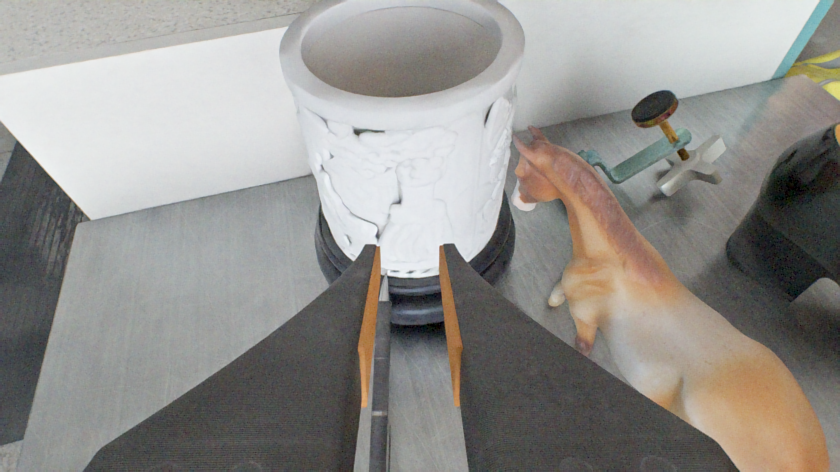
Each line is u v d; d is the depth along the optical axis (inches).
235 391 3.03
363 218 10.56
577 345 10.80
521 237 15.00
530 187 9.57
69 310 14.01
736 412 6.78
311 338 3.63
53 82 12.48
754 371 7.01
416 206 9.63
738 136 17.48
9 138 66.95
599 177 8.59
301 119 9.27
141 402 12.20
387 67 11.89
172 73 13.10
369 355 4.02
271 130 15.35
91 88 12.85
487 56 10.33
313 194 16.54
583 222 8.76
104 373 12.74
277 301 13.91
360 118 7.94
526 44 15.29
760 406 6.77
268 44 13.16
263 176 16.73
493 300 4.23
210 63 13.16
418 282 11.66
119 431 11.77
